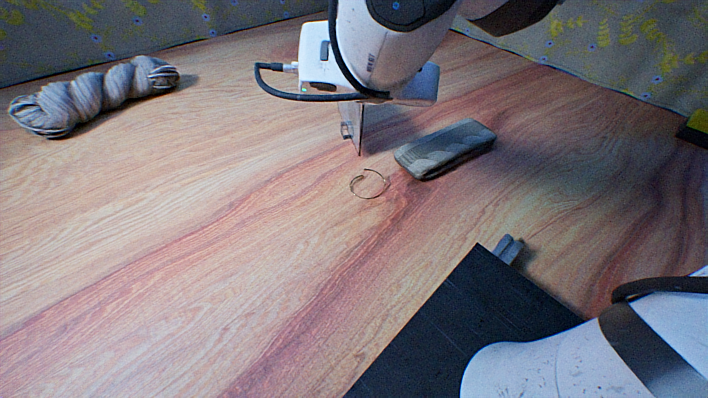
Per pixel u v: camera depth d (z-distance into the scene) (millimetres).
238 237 440
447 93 766
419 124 664
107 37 749
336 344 349
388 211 489
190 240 432
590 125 700
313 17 1092
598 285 419
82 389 306
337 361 337
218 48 870
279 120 645
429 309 347
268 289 389
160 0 785
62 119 541
